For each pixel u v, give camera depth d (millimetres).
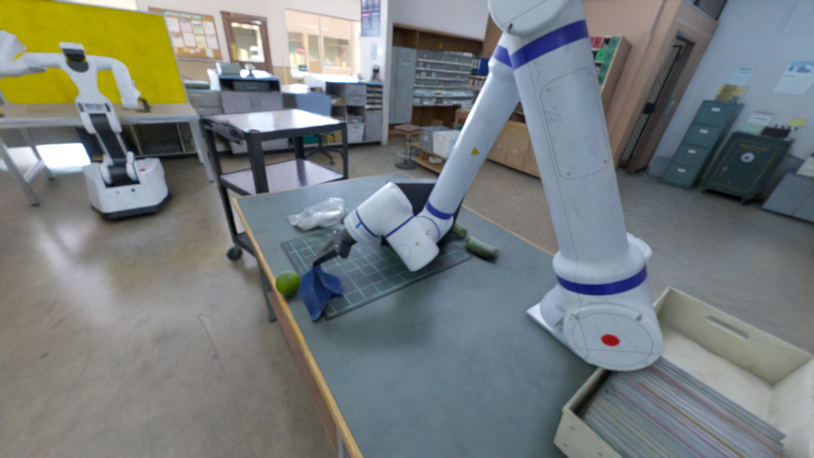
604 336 552
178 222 2632
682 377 625
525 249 1219
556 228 566
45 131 3615
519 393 668
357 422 586
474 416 616
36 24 2708
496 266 1095
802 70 4040
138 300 1817
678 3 3215
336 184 1657
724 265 2794
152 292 1884
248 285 2014
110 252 2192
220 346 1589
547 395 670
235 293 1938
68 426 1210
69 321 1645
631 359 545
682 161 4747
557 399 664
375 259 1063
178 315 1744
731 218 3865
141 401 1316
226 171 3787
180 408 1305
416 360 720
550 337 819
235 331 1681
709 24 4296
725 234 3410
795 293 2490
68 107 2869
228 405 1333
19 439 1158
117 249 2230
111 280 1945
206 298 1879
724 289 2452
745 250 3101
